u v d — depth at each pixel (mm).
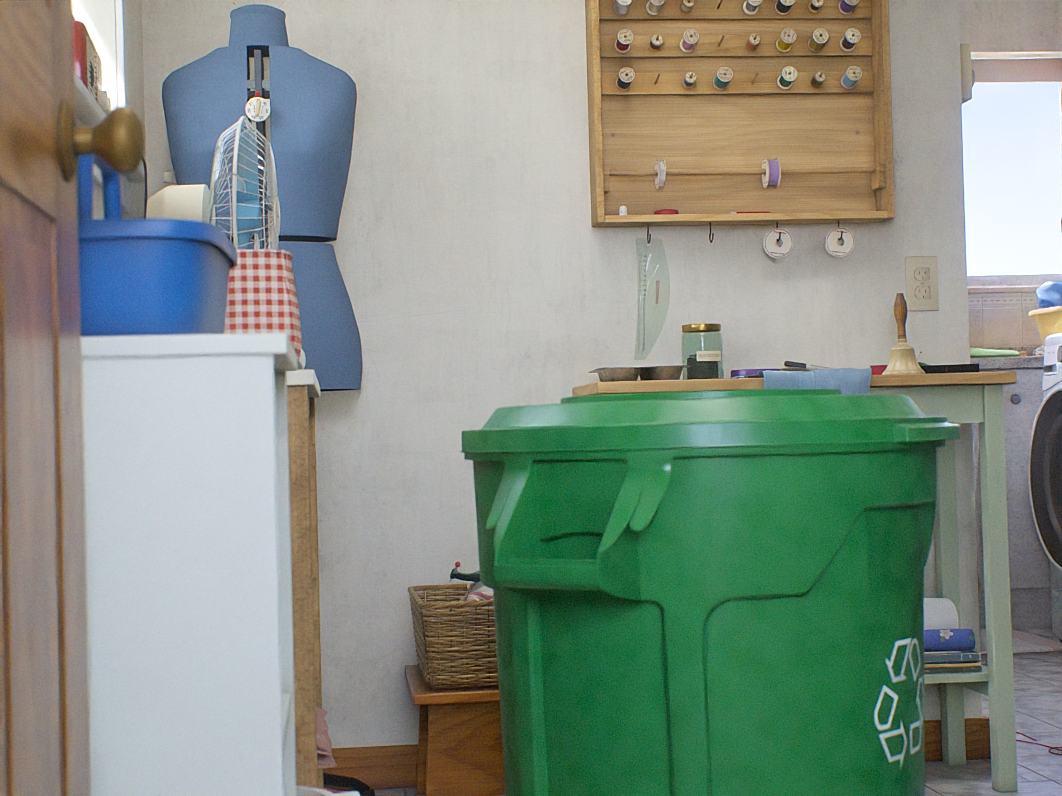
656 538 1852
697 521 1843
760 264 3625
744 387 3257
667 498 1848
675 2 3600
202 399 1483
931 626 3466
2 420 1105
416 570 3528
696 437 1829
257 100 3140
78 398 1411
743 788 1859
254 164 2823
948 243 3672
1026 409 5859
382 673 3515
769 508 1844
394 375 3534
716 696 1858
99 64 2771
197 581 1479
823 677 1878
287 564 1850
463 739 3127
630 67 3598
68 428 1355
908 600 1973
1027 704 4328
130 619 1472
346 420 3521
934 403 3324
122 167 1370
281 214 3177
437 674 3113
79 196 1573
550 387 3569
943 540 3594
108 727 1467
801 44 3628
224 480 1483
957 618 3480
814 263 3638
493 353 3558
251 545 1485
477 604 3109
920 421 1936
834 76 3634
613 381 3233
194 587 1478
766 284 3625
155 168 3491
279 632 1486
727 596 1843
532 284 3570
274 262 2323
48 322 1279
